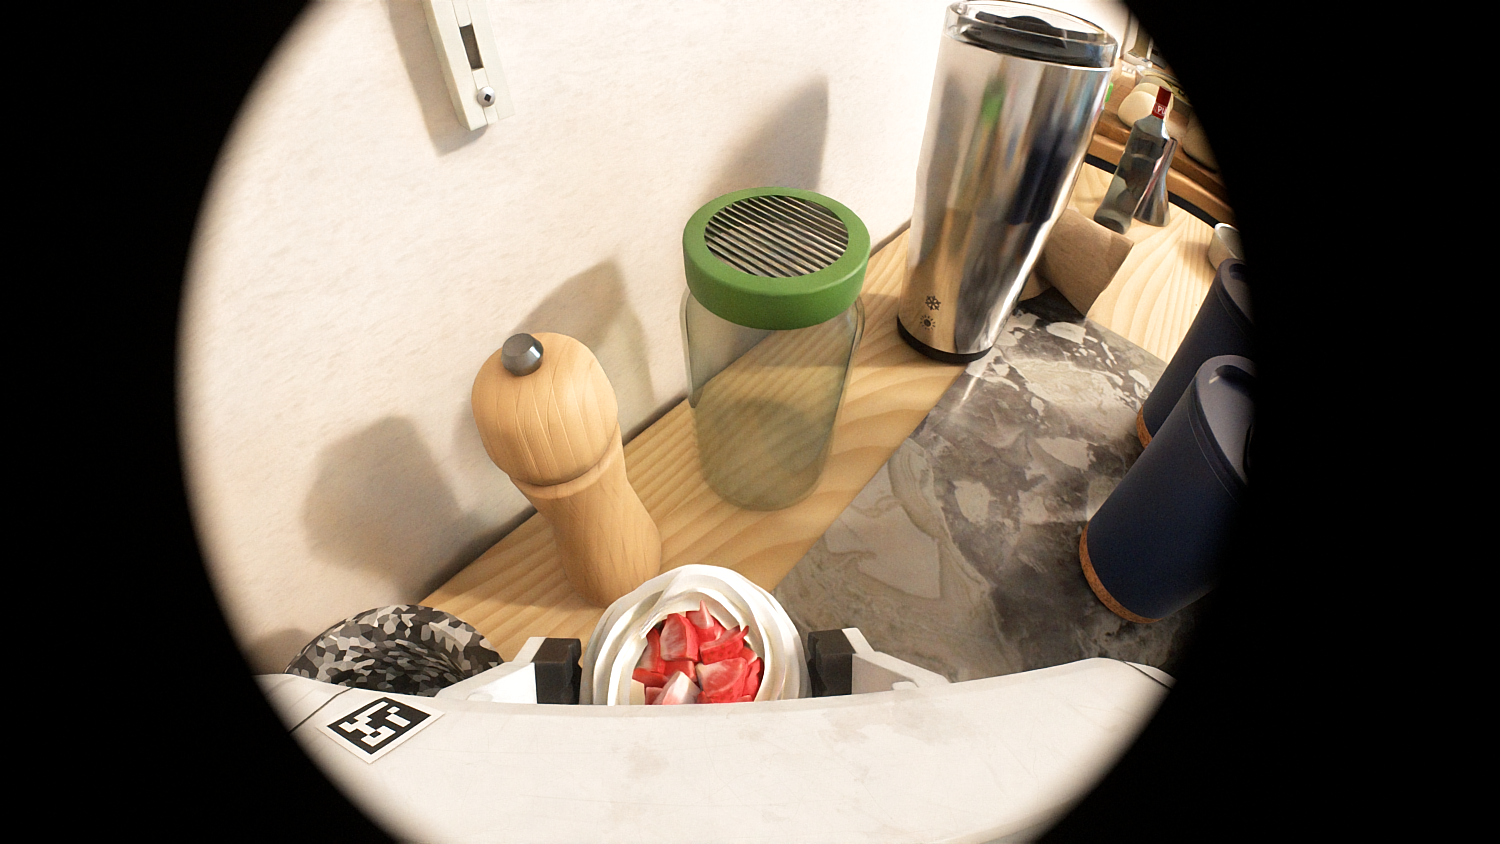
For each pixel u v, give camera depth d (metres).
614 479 0.184
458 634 0.162
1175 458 0.170
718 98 0.244
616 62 0.195
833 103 0.313
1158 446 0.186
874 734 0.075
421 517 0.243
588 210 0.224
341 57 0.126
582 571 0.218
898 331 0.375
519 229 0.204
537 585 0.254
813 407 0.328
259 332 0.147
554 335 0.163
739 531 0.272
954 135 0.247
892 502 0.277
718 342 0.364
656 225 0.259
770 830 0.057
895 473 0.289
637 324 0.289
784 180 0.319
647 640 0.130
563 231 0.220
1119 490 0.215
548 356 0.152
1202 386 0.164
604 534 0.202
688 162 0.252
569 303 0.244
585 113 0.198
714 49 0.225
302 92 0.123
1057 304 0.388
